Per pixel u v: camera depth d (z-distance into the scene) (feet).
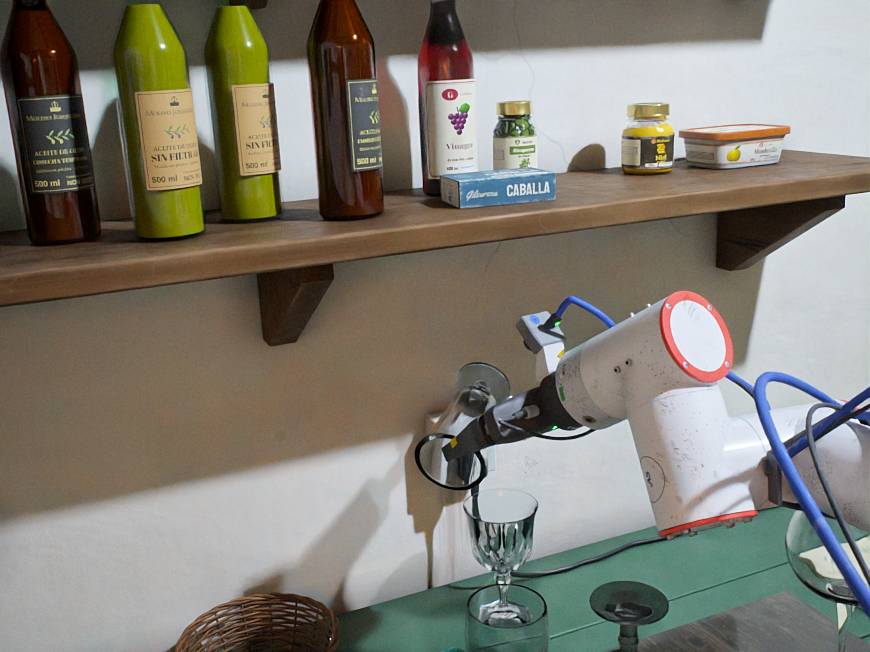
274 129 2.995
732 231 4.226
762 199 3.371
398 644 3.715
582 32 3.809
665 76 4.020
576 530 4.424
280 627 3.905
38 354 3.259
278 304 3.242
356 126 2.894
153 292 3.366
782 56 4.247
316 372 3.697
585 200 3.164
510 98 3.750
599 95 3.911
